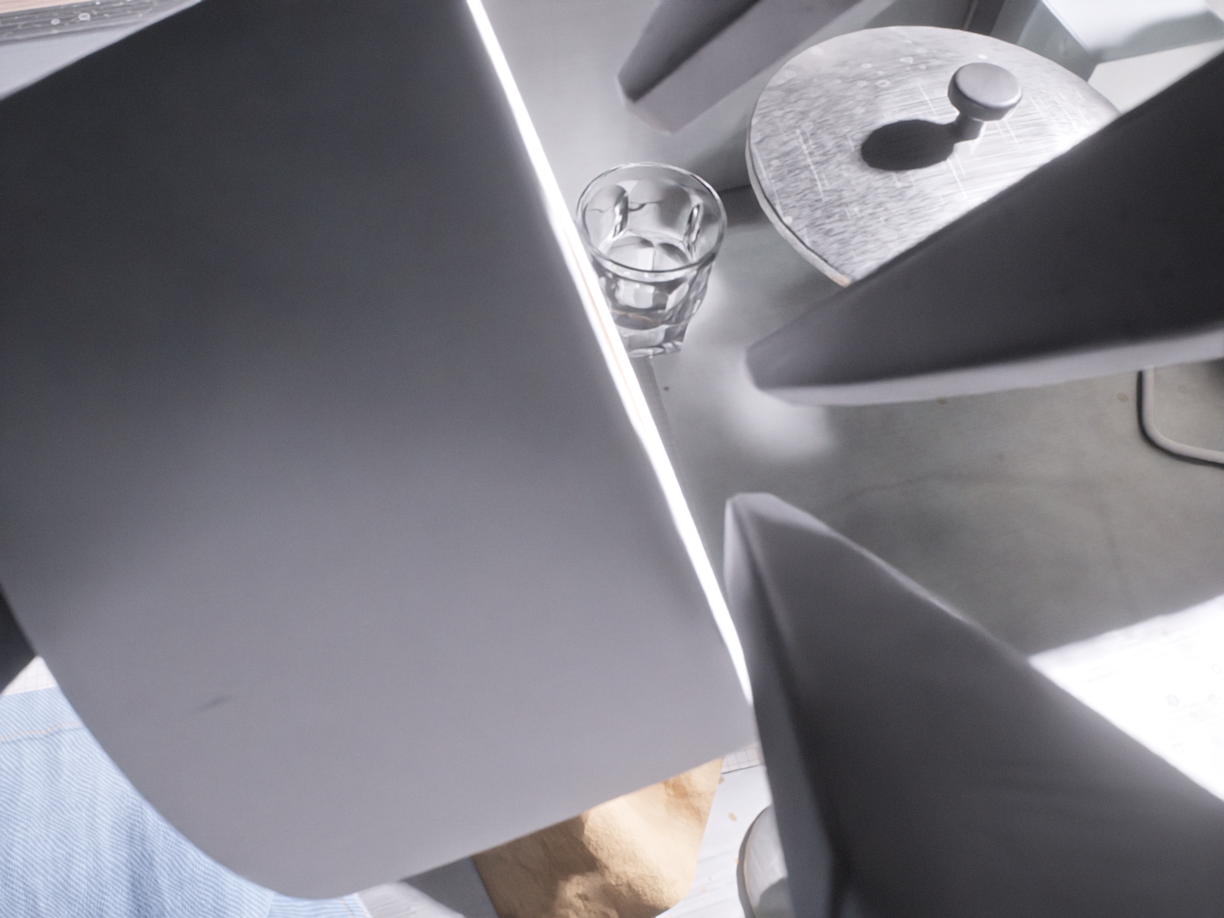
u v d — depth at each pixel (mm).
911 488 555
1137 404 593
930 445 570
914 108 442
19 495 105
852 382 115
